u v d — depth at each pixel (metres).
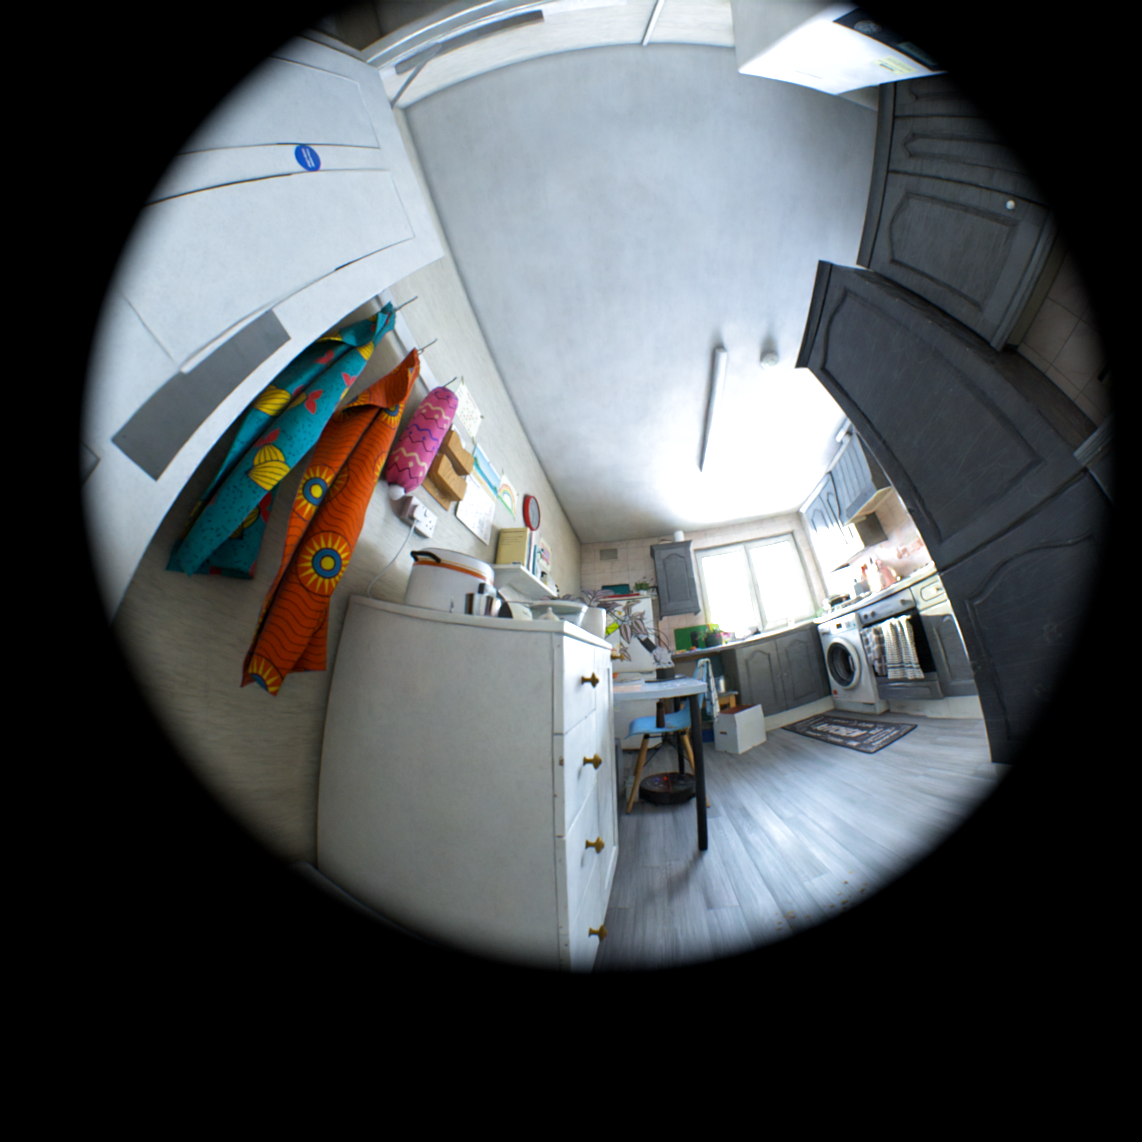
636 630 1.004
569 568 2.874
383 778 0.230
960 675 0.467
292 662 0.224
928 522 0.586
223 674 0.144
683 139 0.737
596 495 2.776
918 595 0.893
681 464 2.452
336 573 0.373
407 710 0.332
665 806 0.732
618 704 1.866
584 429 2.113
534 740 0.306
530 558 1.415
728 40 0.317
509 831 0.193
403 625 0.451
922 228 0.461
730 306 1.388
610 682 0.823
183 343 0.118
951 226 0.341
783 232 1.017
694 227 1.069
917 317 0.530
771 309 1.372
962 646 0.518
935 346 0.489
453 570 0.628
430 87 0.439
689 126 0.685
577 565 3.266
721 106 0.588
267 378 0.268
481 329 1.474
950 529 0.487
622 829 0.576
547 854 0.166
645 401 1.927
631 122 0.692
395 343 0.792
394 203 0.512
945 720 0.430
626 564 3.377
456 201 0.914
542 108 0.629
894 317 0.634
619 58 0.457
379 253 0.504
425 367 0.952
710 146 0.747
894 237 0.610
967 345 0.377
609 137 0.749
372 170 0.391
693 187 0.913
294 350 0.317
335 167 0.285
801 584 2.798
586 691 0.495
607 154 0.812
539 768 0.273
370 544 0.625
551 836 0.189
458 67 0.381
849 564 2.172
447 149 0.709
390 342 0.766
